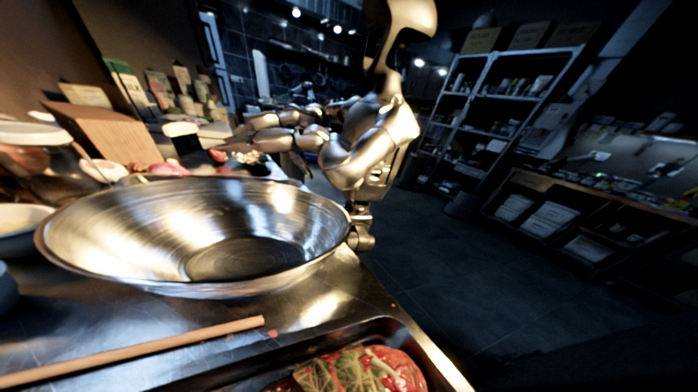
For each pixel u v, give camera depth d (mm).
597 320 1525
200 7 2719
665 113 1638
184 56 1531
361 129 460
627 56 1656
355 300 269
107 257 190
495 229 2682
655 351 418
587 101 1920
